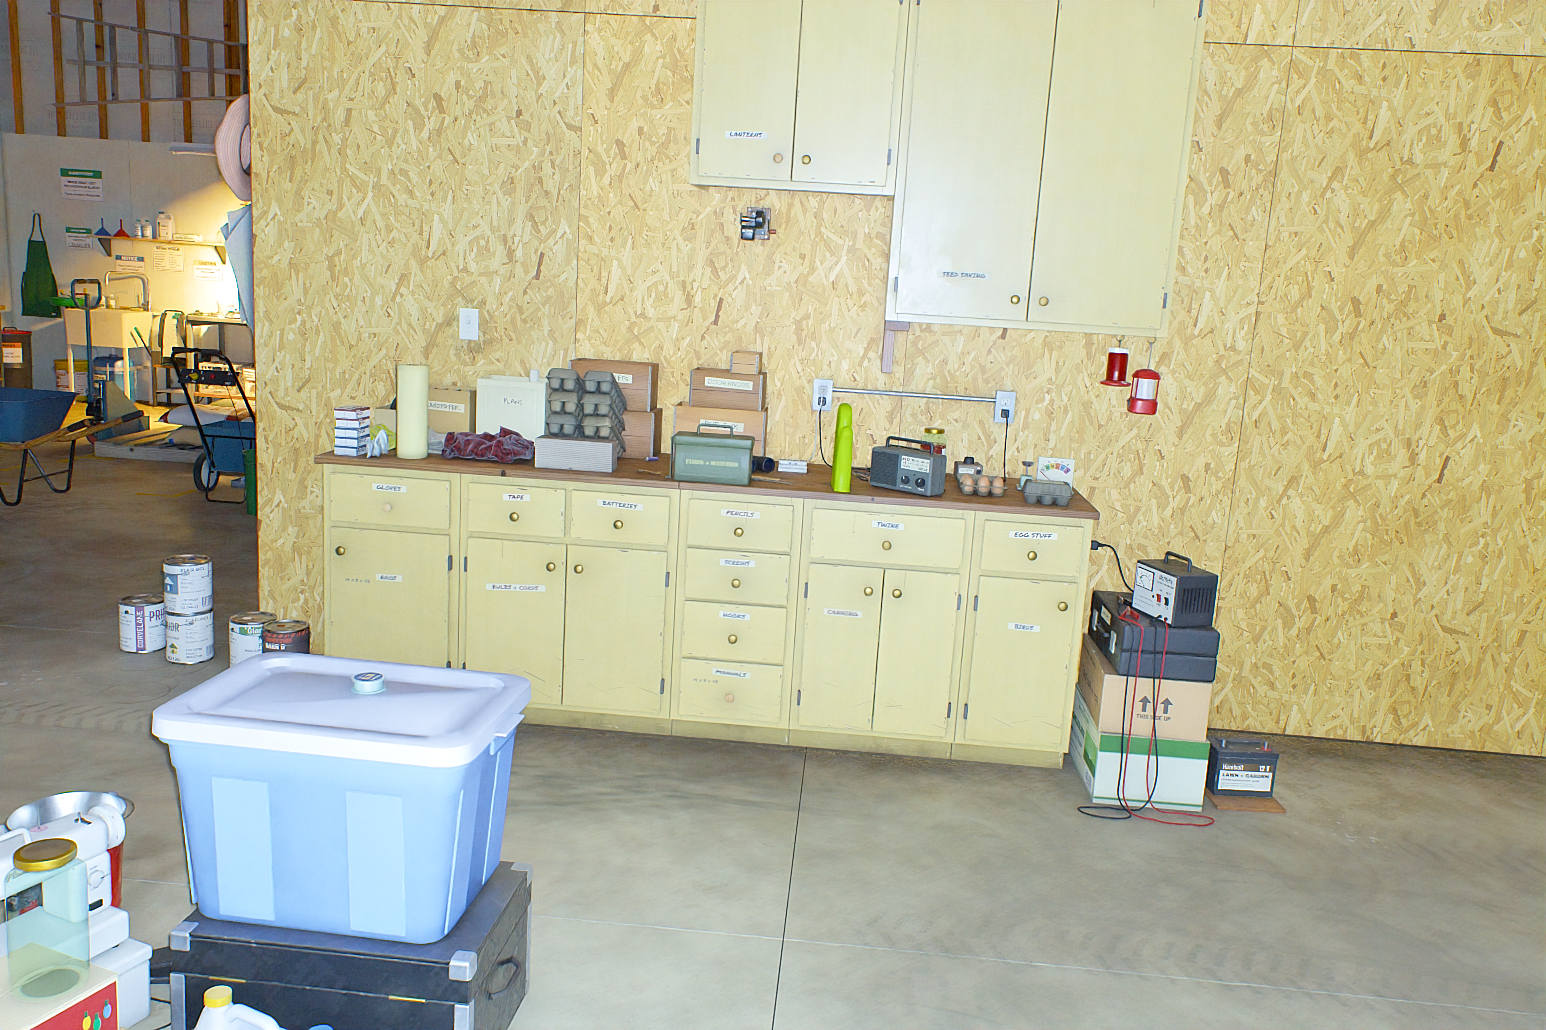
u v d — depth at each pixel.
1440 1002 2.917
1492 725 4.571
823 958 2.928
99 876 2.484
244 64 11.344
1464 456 4.405
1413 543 4.473
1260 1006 2.848
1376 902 3.386
